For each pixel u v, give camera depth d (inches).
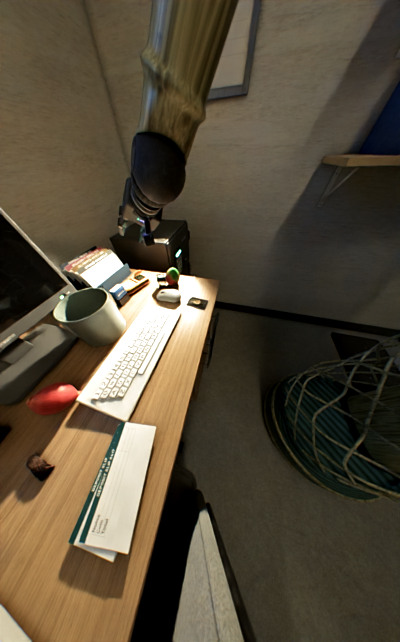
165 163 7.71
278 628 20.35
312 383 33.32
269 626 20.45
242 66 21.45
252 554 24.15
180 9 4.75
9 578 8.35
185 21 4.88
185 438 34.31
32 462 11.12
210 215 37.26
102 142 27.40
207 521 11.18
